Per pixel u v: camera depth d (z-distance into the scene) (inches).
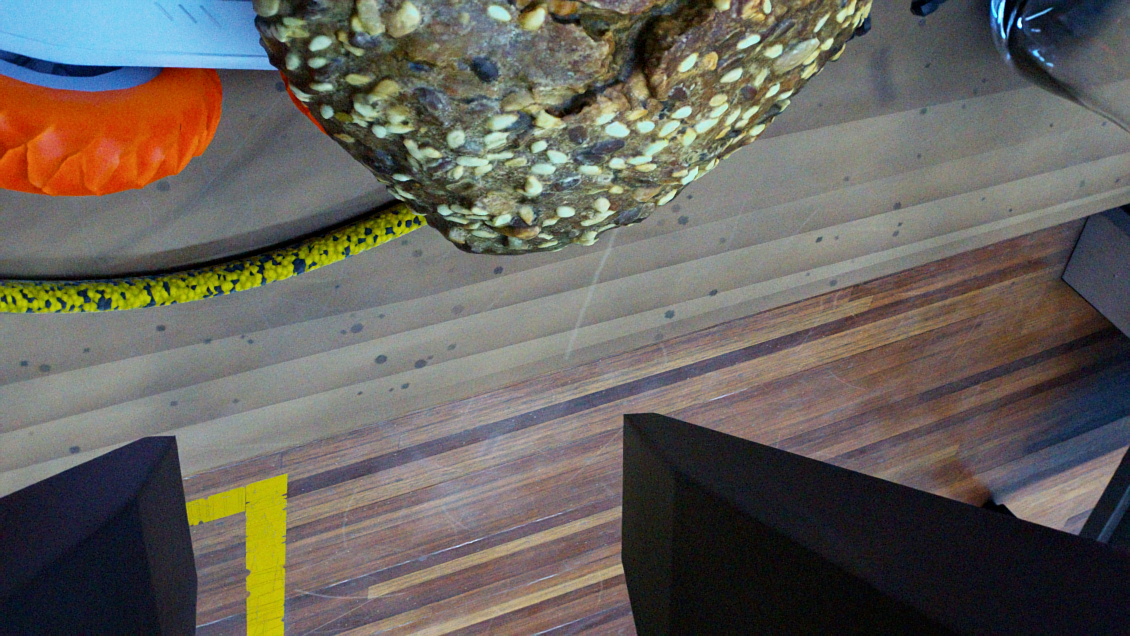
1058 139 21.66
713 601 2.93
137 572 2.97
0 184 11.31
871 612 2.28
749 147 18.79
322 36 10.80
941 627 2.07
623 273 19.32
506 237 12.42
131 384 16.83
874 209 20.78
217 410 17.72
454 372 19.15
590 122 11.35
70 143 11.21
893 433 101.22
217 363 17.22
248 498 76.54
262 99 15.07
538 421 82.92
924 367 97.33
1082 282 96.30
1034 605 2.12
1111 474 123.00
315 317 17.43
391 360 18.49
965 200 21.61
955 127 20.37
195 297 15.96
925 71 19.31
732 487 2.91
